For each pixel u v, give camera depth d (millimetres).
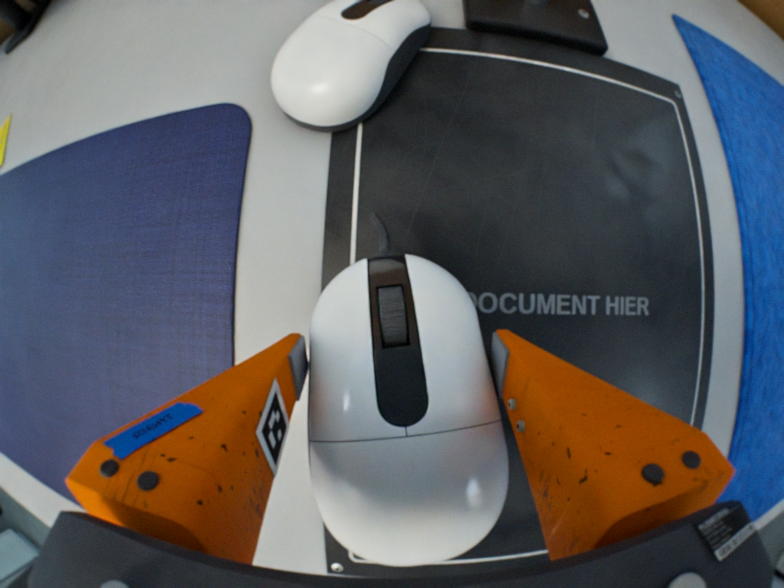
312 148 181
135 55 187
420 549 87
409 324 107
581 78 179
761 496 161
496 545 169
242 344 177
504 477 95
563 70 179
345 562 170
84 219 180
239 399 72
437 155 178
